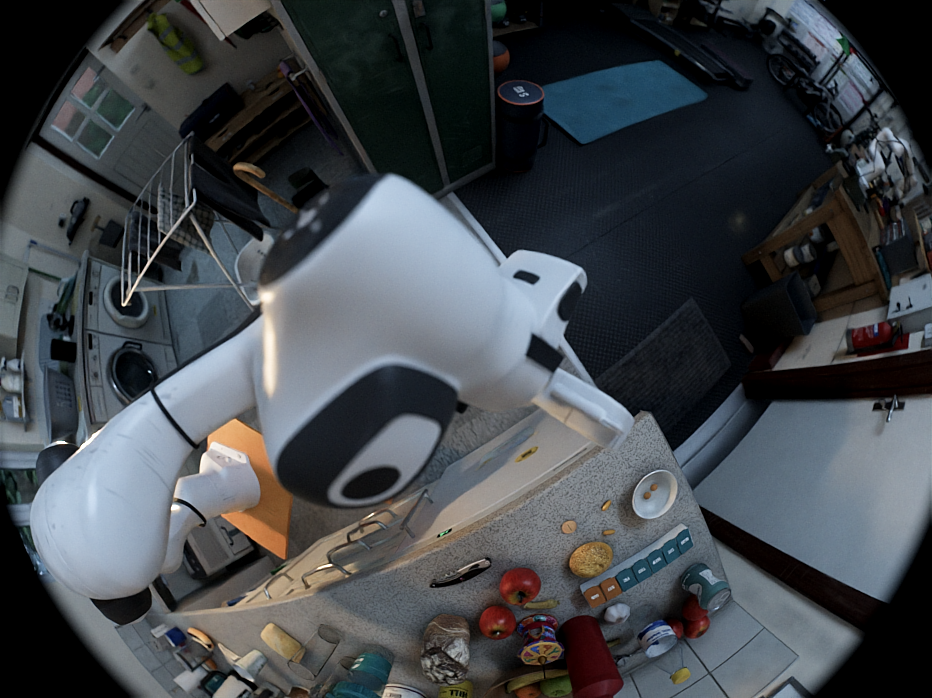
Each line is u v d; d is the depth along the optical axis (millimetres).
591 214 1438
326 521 1343
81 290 718
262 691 316
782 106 1478
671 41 1482
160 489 124
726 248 1358
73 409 567
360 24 462
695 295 1345
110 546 55
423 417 136
